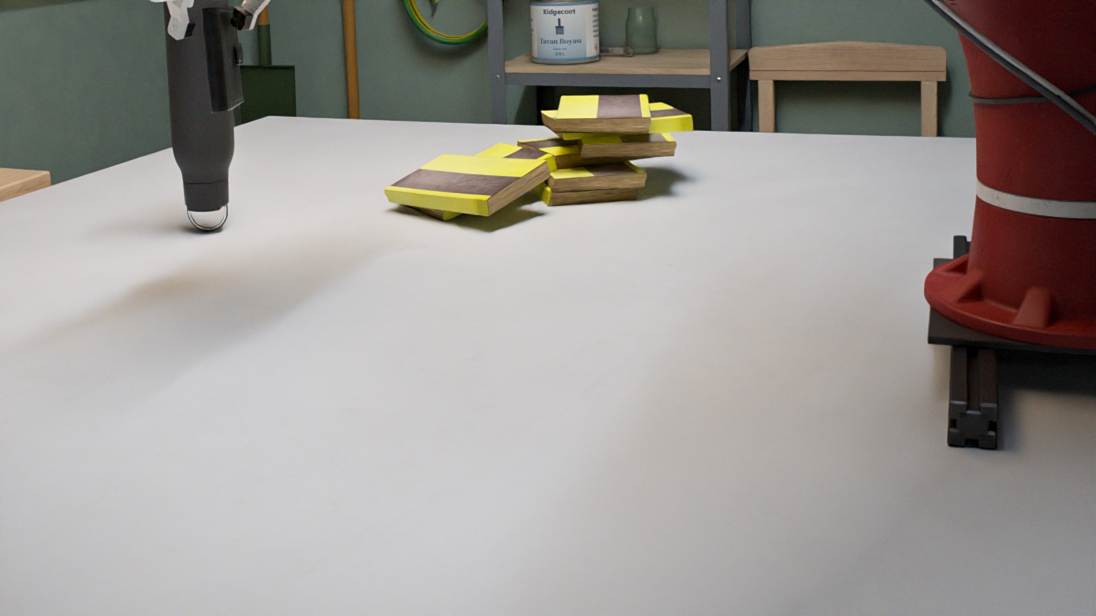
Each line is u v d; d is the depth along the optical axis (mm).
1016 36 820
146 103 3038
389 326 1011
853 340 909
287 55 3323
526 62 2730
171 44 1316
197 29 1304
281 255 1244
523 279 1122
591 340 951
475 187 1332
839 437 743
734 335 940
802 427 763
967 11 855
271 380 901
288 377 906
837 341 910
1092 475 657
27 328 1041
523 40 3019
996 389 724
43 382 912
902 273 1063
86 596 605
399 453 765
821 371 853
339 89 3260
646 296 1051
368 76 3219
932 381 817
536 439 775
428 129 1935
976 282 844
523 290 1089
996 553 587
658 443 756
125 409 855
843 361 869
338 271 1178
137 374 924
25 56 2638
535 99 3018
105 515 695
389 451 769
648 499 683
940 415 761
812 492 674
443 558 631
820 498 666
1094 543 584
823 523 638
